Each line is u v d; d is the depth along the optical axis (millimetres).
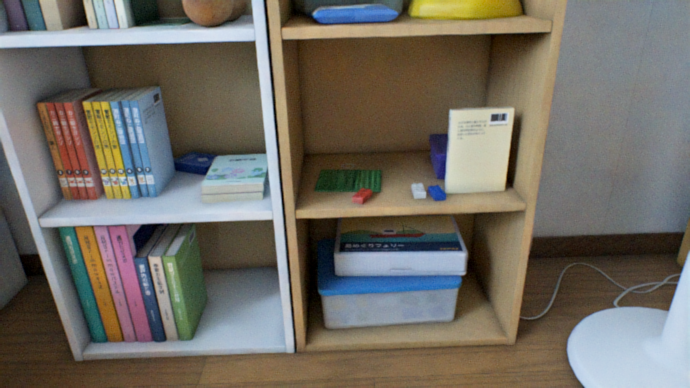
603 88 1047
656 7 981
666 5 980
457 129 804
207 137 1041
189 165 964
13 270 1124
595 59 1021
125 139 821
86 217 804
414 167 972
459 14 732
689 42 1012
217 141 1046
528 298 1069
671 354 813
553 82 728
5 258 1098
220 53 970
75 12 775
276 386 858
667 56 1022
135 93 847
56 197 857
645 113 1073
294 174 820
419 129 1046
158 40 691
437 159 893
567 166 1121
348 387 851
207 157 999
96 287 895
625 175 1134
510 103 874
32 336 995
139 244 897
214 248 1155
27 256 1175
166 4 930
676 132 1093
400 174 940
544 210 1167
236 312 1024
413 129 1046
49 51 851
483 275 1078
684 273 775
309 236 1145
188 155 1013
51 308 1079
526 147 806
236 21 809
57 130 815
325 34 693
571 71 1030
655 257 1207
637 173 1133
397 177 927
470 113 794
